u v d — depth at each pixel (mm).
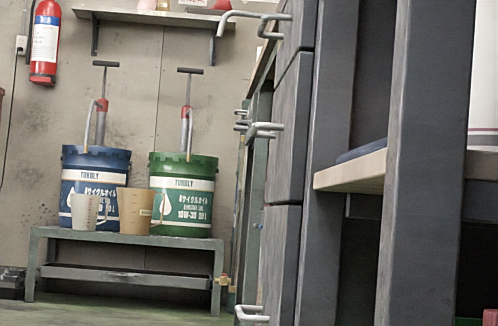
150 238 4557
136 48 5192
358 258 1200
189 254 5160
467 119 641
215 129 5190
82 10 4973
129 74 5186
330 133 1165
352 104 1168
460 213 638
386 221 655
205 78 5198
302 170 1208
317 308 1157
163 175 4862
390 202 646
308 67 1213
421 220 637
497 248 1207
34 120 5160
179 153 4838
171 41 5199
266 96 3390
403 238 636
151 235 4811
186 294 5147
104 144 5167
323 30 1169
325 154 1164
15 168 5147
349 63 1169
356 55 1172
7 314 4000
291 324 1201
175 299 5144
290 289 1202
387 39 1212
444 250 636
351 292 1199
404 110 639
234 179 5183
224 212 5175
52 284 5105
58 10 5068
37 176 5150
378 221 1203
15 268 5123
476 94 795
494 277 1205
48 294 5006
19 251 5132
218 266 4562
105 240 4549
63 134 5162
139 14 4961
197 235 4871
